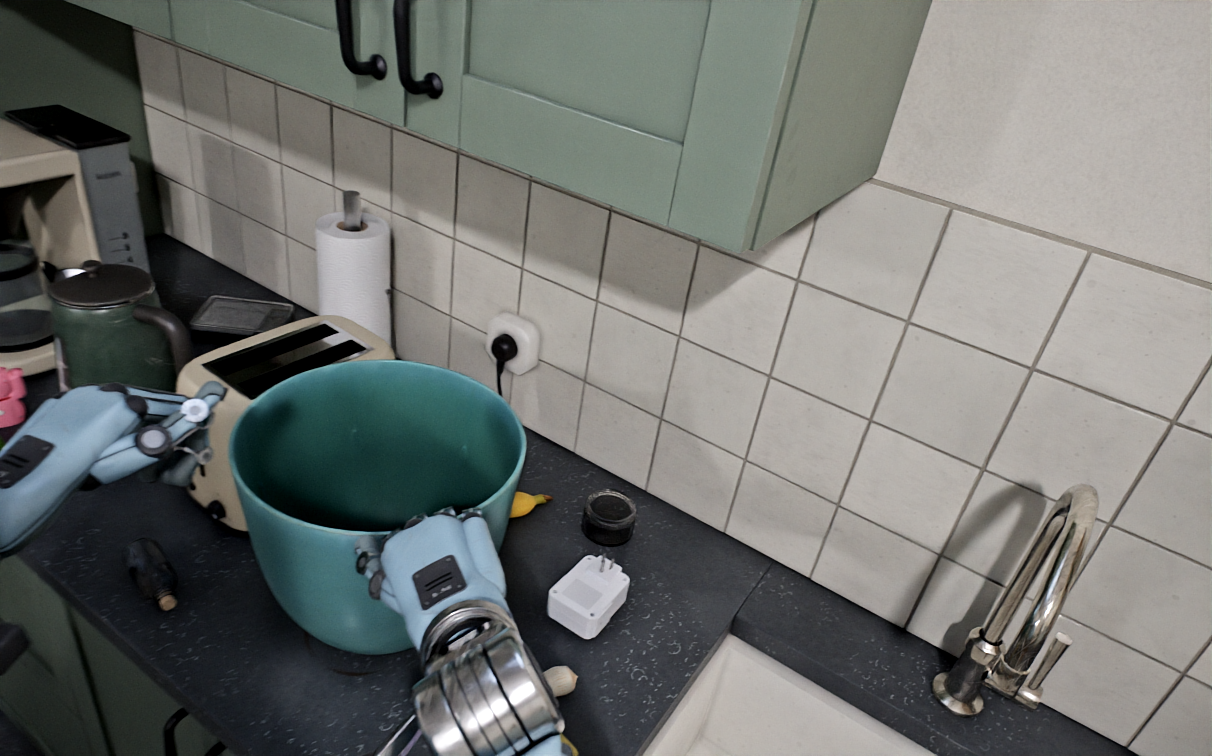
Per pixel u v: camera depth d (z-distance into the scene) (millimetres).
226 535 1022
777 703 1027
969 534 953
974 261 834
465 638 508
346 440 1000
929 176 836
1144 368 786
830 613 1060
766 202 603
